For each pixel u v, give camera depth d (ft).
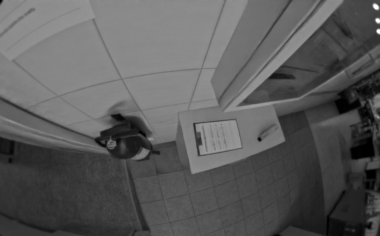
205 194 4.152
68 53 0.446
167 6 0.432
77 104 0.914
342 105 7.458
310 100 3.743
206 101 1.686
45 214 2.340
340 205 4.022
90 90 0.820
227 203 4.128
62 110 0.891
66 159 3.555
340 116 7.881
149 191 3.888
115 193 3.620
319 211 4.336
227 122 1.865
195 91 1.342
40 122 0.785
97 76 0.717
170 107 1.599
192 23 0.557
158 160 4.313
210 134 1.761
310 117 6.482
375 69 1.421
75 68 0.564
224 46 0.772
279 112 4.391
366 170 6.296
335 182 5.216
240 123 1.914
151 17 0.467
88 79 0.704
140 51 0.658
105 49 0.548
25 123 0.572
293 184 4.746
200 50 0.776
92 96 0.900
